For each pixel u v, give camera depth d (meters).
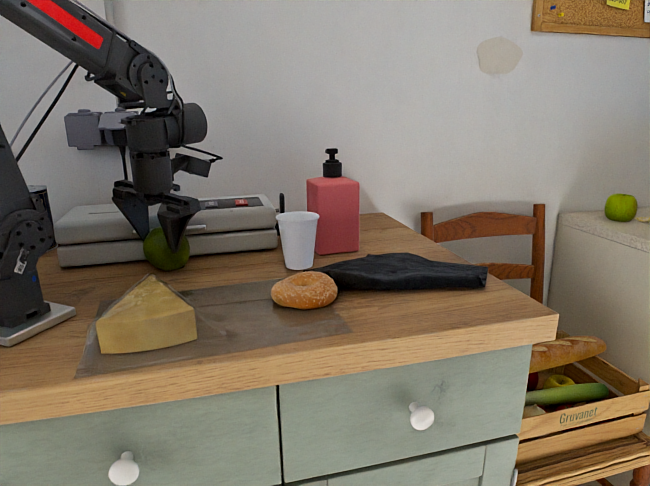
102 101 0.914
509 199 1.217
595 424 0.987
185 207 0.649
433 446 0.601
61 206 0.949
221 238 0.799
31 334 0.522
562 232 1.257
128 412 0.480
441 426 0.594
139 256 0.772
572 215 1.237
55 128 0.906
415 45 1.040
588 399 0.992
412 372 0.557
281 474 0.576
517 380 0.605
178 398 0.466
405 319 0.556
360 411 0.554
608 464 0.903
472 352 0.544
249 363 0.475
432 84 1.075
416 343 0.520
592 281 1.166
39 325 0.530
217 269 0.741
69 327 0.546
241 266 0.753
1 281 0.508
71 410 0.441
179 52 0.924
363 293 0.636
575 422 0.901
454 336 0.531
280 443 0.562
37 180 0.924
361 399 0.550
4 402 0.422
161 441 0.499
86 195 0.955
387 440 0.578
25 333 0.514
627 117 1.239
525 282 1.308
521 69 1.121
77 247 0.743
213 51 0.939
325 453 0.559
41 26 0.501
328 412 0.543
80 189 0.949
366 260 0.741
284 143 1.029
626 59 1.188
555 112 1.178
